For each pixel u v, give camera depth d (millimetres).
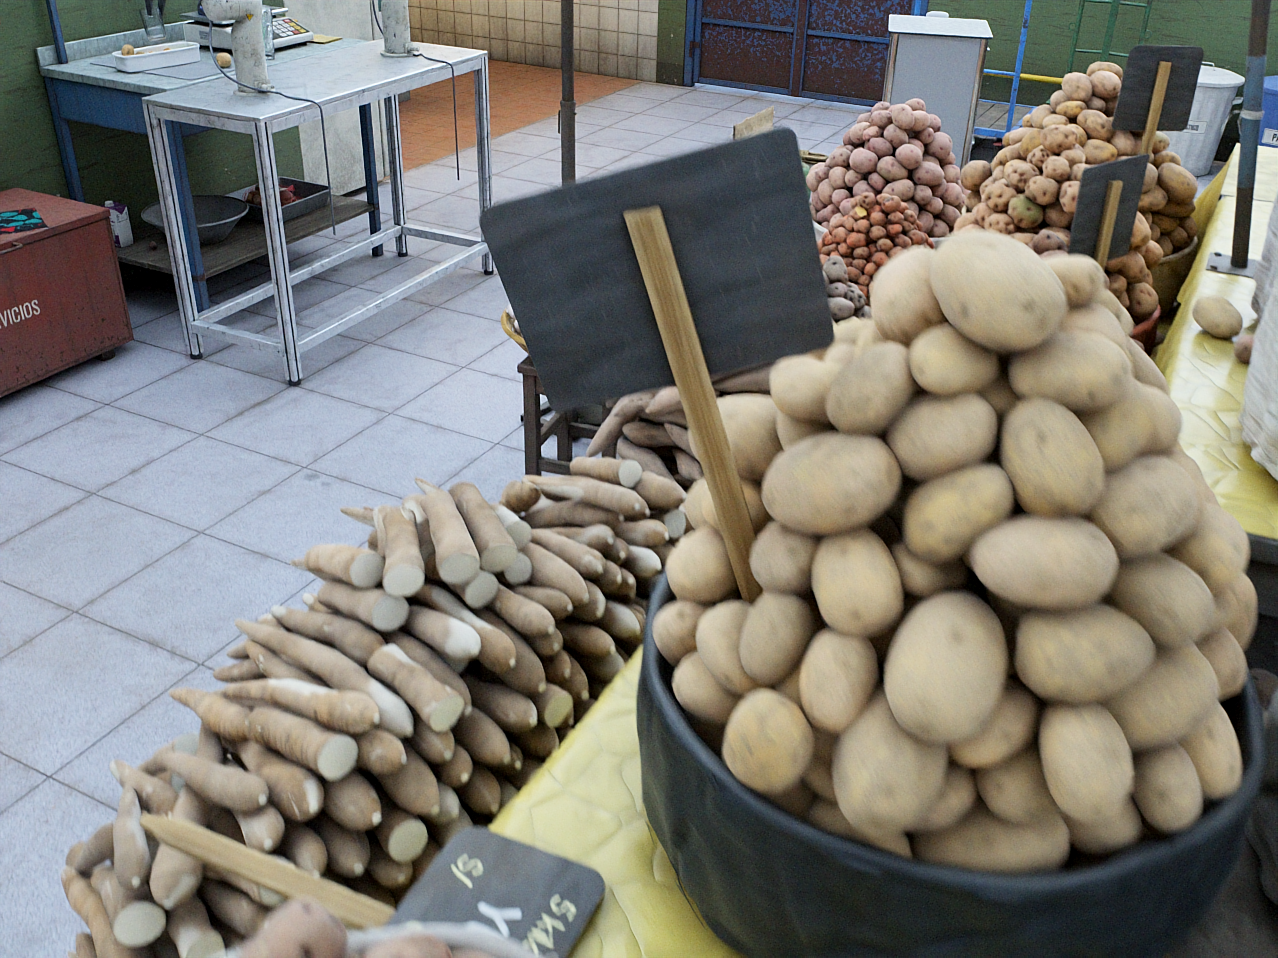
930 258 983
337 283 4703
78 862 1502
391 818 1344
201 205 4557
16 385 3724
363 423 3686
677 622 1084
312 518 3204
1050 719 886
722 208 924
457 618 1525
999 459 938
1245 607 1083
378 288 4670
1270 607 1561
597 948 1096
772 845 963
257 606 2857
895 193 3794
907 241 3247
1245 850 1226
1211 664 1030
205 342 4177
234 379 3928
